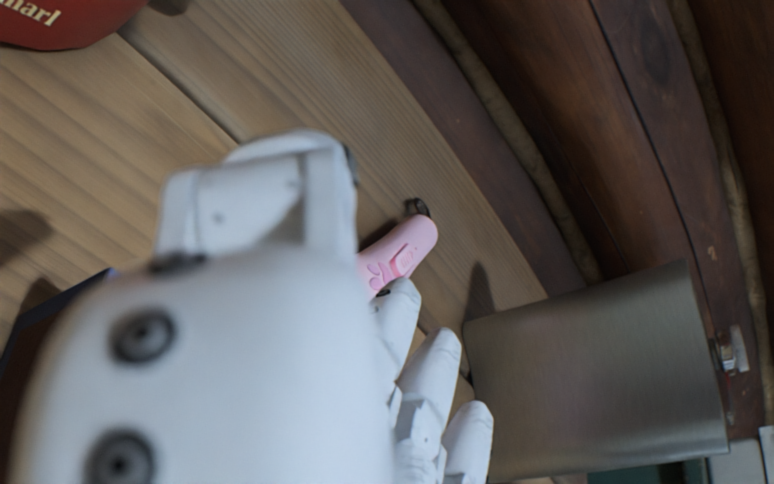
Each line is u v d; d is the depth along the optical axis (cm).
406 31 39.6
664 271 25.4
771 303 48.1
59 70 18.0
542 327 30.0
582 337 28.4
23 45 16.8
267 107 25.2
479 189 47.1
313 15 30.9
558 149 42.4
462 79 42.6
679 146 37.5
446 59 41.5
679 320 24.8
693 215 41.4
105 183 18.1
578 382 28.4
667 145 37.4
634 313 26.4
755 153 36.2
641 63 33.6
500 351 31.8
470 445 14.1
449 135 44.1
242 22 25.7
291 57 27.9
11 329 15.0
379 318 13.3
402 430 12.6
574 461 27.7
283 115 25.9
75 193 17.3
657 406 25.1
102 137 18.5
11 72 16.8
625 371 26.6
